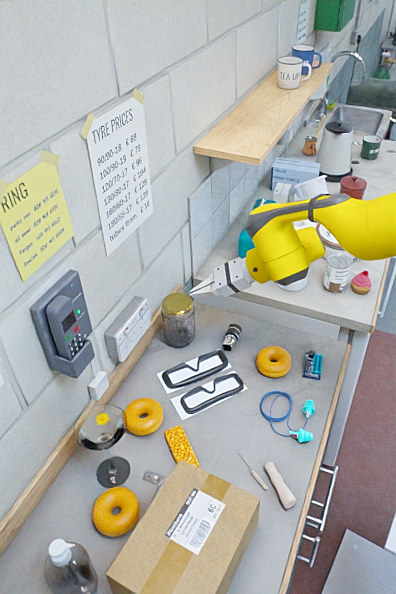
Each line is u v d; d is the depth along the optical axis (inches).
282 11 72.28
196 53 49.48
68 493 41.01
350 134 80.00
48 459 40.82
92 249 40.00
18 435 36.70
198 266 63.59
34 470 39.85
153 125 44.48
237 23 57.34
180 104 48.57
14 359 34.11
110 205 40.68
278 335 55.49
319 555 70.49
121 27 36.45
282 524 39.29
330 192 80.97
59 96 32.07
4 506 37.18
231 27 55.95
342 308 59.13
